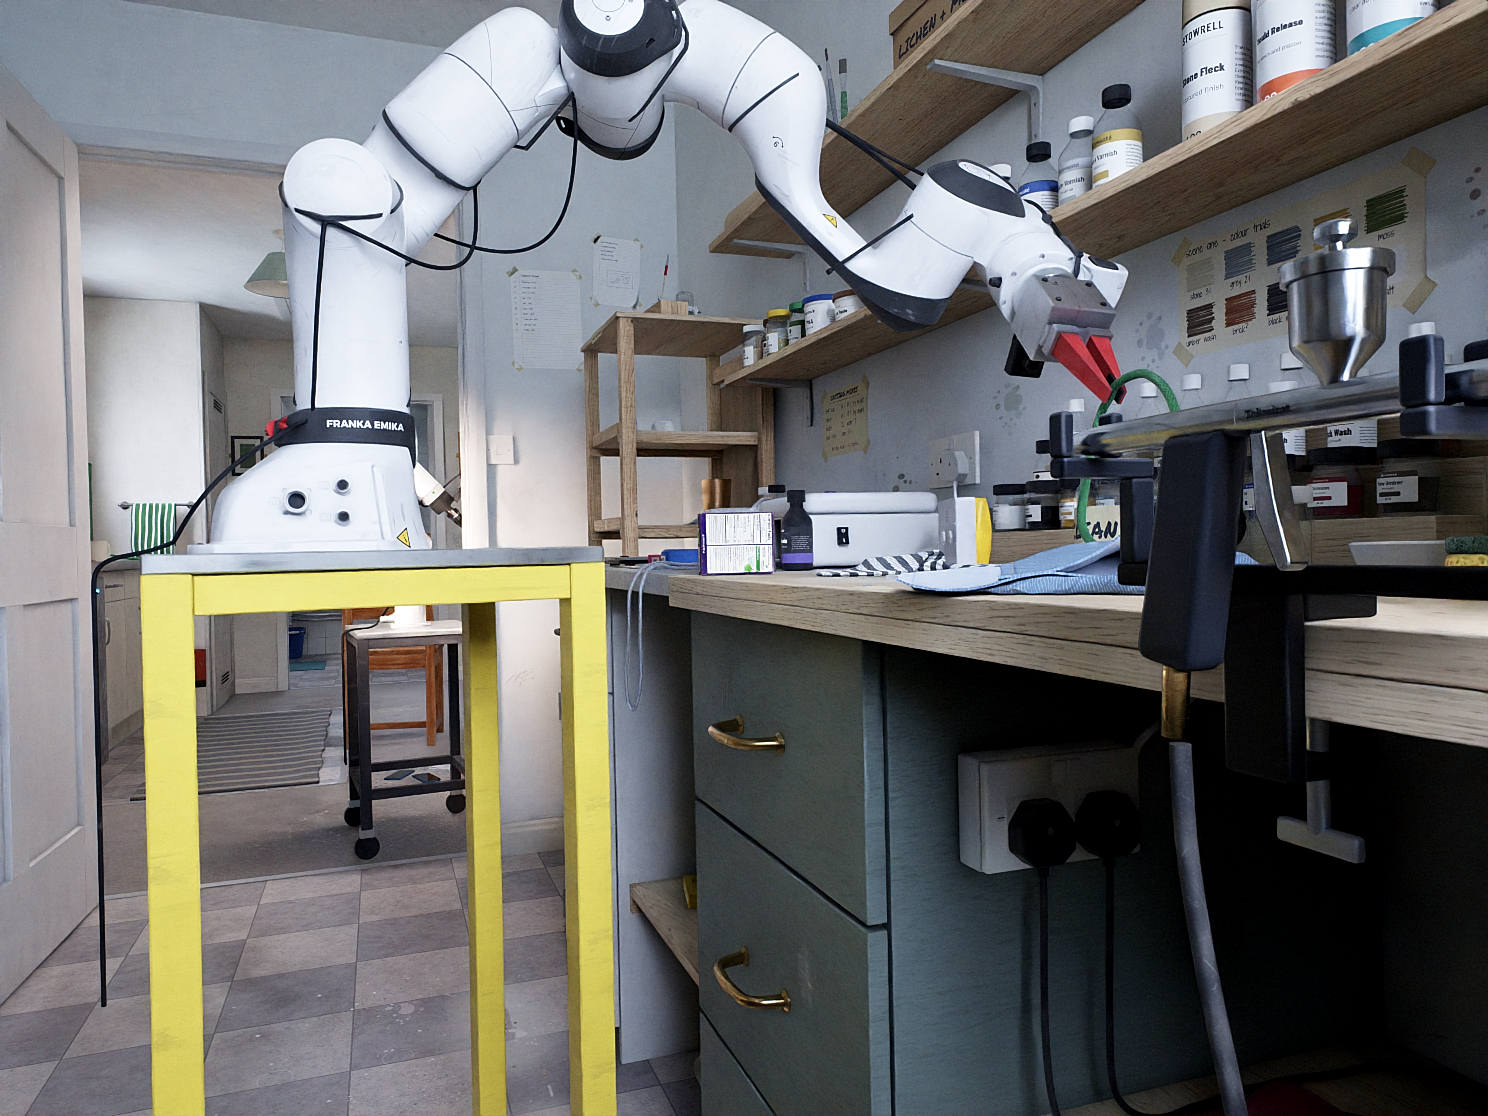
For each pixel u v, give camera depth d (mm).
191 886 784
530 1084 1717
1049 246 1010
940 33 1333
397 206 952
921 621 641
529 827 3029
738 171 2644
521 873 2838
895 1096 785
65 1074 1794
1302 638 372
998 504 1283
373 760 4445
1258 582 371
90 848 2598
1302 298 313
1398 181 953
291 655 8964
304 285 959
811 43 2193
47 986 2166
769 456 2381
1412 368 278
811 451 2244
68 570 2489
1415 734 337
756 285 2540
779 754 937
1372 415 303
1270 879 910
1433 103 869
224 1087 1734
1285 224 1070
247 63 2777
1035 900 827
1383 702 347
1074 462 420
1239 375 1069
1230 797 895
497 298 3002
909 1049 788
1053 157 1429
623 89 1026
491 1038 1259
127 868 2975
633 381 2270
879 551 1382
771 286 2445
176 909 779
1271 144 949
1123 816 781
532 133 3035
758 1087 1018
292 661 8730
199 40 2738
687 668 1814
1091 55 1350
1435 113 889
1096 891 847
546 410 3052
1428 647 332
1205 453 356
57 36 2630
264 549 916
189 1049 783
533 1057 1808
